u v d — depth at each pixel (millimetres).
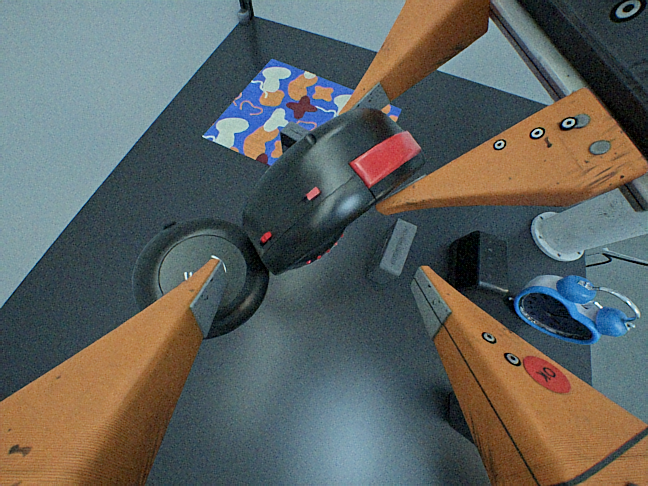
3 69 314
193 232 146
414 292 105
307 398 385
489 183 84
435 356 421
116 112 475
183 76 598
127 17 434
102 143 470
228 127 569
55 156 404
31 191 389
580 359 435
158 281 131
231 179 521
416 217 518
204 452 351
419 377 407
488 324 73
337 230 93
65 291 417
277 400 381
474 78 686
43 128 376
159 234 144
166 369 62
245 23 712
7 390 360
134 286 132
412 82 122
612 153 65
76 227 459
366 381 400
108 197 486
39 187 397
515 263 495
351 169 89
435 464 365
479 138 614
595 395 54
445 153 588
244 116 584
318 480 349
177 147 541
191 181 512
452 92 670
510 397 55
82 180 458
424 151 585
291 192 94
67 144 415
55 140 396
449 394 401
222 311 141
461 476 361
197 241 145
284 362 402
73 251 443
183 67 589
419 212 523
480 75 674
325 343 416
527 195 80
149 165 520
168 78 560
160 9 485
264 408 376
